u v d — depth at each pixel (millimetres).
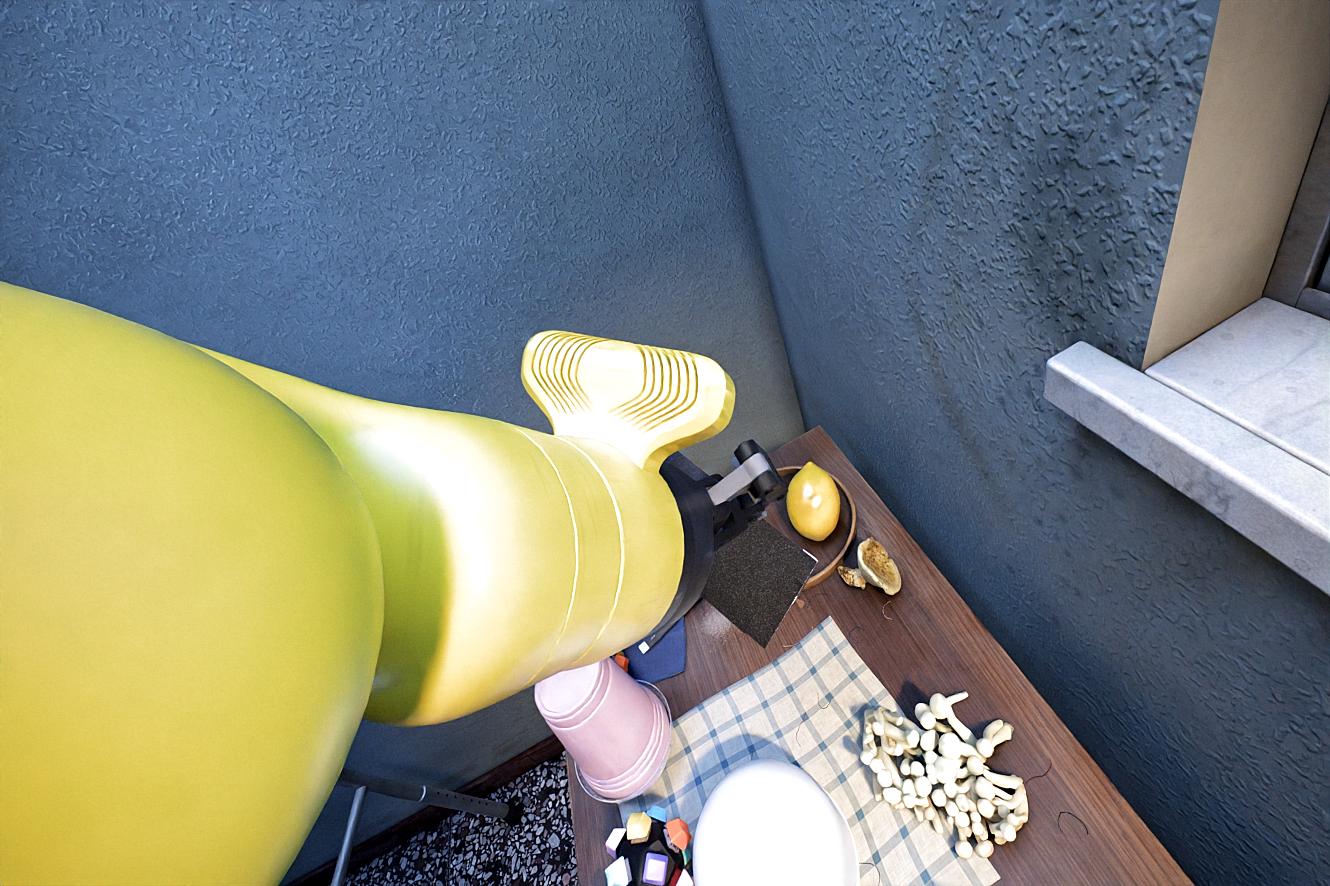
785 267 805
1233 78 214
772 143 654
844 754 475
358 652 59
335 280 703
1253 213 261
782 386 1044
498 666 113
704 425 191
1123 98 243
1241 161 240
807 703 516
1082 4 243
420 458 112
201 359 51
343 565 57
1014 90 298
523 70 658
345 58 596
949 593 541
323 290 704
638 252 820
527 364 212
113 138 561
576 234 777
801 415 1098
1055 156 291
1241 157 239
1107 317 303
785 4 489
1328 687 262
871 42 398
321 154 632
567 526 131
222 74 567
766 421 1075
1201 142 226
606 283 828
